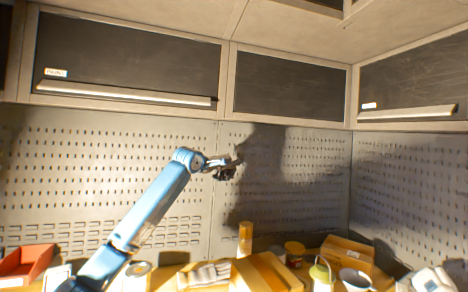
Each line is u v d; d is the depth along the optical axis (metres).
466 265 0.761
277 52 0.976
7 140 0.831
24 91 0.697
